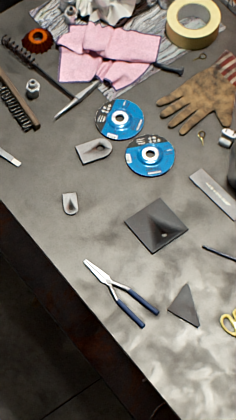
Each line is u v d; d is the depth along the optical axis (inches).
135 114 103.74
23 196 100.83
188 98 104.17
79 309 123.02
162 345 93.69
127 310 94.89
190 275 96.40
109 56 105.60
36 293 124.18
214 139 102.33
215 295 95.43
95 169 101.64
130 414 118.67
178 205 99.51
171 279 96.34
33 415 128.04
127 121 103.24
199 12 107.72
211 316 94.60
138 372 119.38
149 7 109.36
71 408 128.15
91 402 128.33
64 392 129.06
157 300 95.54
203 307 95.01
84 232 98.85
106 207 99.84
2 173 102.02
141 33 107.93
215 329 94.05
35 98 105.46
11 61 107.52
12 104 104.71
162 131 103.03
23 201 100.60
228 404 91.08
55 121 104.19
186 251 97.44
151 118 103.73
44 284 124.61
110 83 105.65
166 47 107.12
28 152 102.86
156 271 96.76
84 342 121.26
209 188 99.87
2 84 106.39
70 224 99.28
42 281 124.79
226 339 93.60
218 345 93.40
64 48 107.26
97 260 97.55
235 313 94.59
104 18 108.12
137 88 105.30
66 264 97.55
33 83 104.53
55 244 98.48
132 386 118.72
